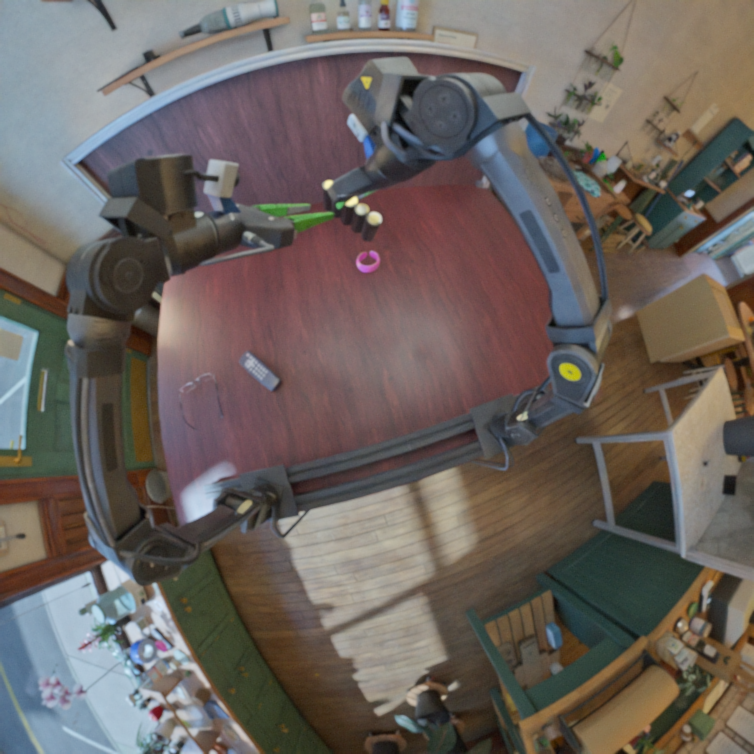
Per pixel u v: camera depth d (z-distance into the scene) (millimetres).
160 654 518
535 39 396
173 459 581
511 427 452
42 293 542
